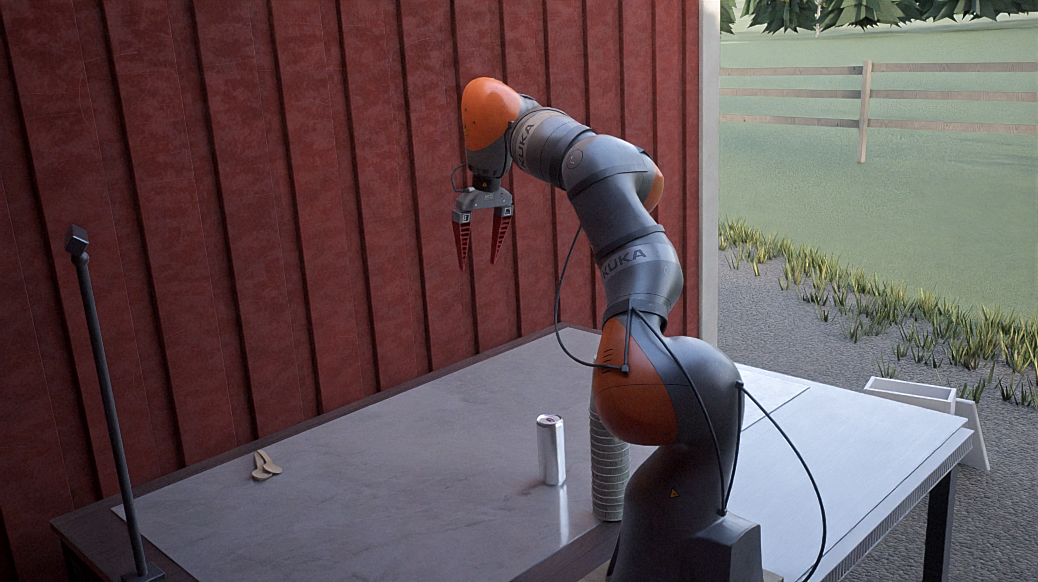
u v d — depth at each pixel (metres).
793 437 2.065
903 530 3.235
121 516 1.874
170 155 2.018
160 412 2.115
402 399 2.406
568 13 2.914
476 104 1.831
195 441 2.172
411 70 2.480
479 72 2.667
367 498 1.890
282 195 2.264
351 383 2.494
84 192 1.895
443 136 2.602
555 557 1.643
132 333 2.017
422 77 2.512
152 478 2.106
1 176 1.792
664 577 1.419
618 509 1.744
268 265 2.244
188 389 2.138
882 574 2.987
